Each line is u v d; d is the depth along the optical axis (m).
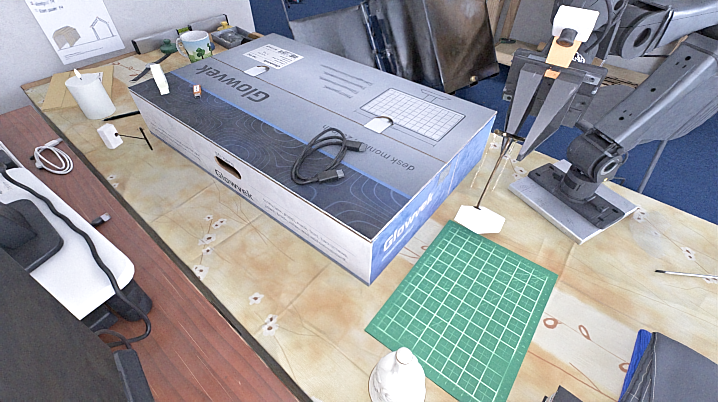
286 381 0.577
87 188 0.764
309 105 0.776
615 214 0.690
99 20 1.214
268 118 0.737
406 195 0.574
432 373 0.502
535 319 0.561
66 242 0.515
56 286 0.464
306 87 0.834
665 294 0.598
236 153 0.652
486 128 0.754
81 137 0.910
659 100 0.575
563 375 0.504
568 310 0.576
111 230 0.680
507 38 2.839
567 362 0.517
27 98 1.172
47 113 0.996
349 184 0.592
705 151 2.109
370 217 0.539
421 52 2.027
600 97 1.637
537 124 0.384
